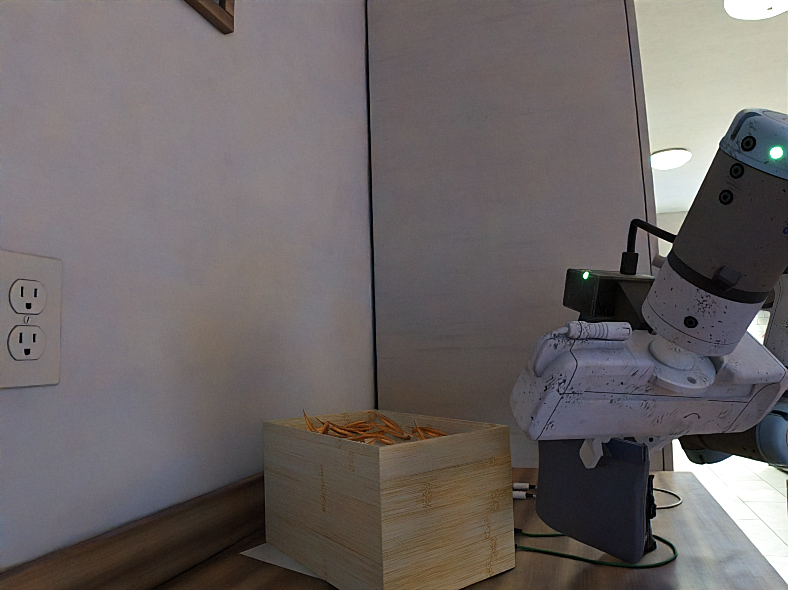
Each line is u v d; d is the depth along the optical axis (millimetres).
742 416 398
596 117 1113
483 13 1211
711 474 4218
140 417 572
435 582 505
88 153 526
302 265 941
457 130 1208
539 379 356
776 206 276
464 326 1167
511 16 1189
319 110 1042
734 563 545
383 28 1289
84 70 525
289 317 888
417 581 493
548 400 350
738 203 286
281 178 890
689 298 320
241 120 787
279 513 640
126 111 576
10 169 447
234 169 765
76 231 509
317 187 1015
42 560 430
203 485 660
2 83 442
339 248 1094
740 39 2663
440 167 1214
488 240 1166
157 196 616
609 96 1108
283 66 916
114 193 556
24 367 444
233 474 719
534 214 1139
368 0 1309
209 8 697
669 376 351
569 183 1120
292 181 925
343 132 1149
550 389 346
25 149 461
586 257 1098
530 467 1099
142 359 580
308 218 973
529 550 618
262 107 845
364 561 495
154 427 590
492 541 553
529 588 519
